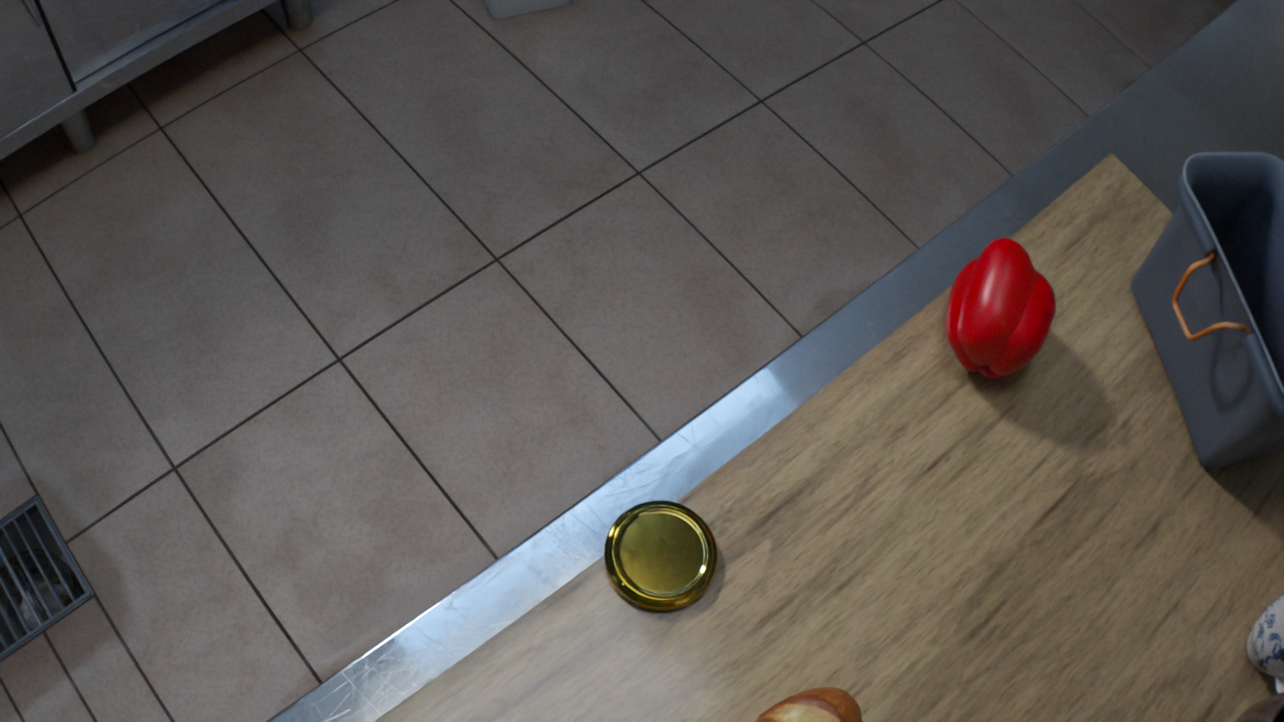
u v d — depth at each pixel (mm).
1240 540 665
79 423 1669
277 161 1880
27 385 1697
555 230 1819
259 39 2010
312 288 1770
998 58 2028
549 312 1753
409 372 1707
